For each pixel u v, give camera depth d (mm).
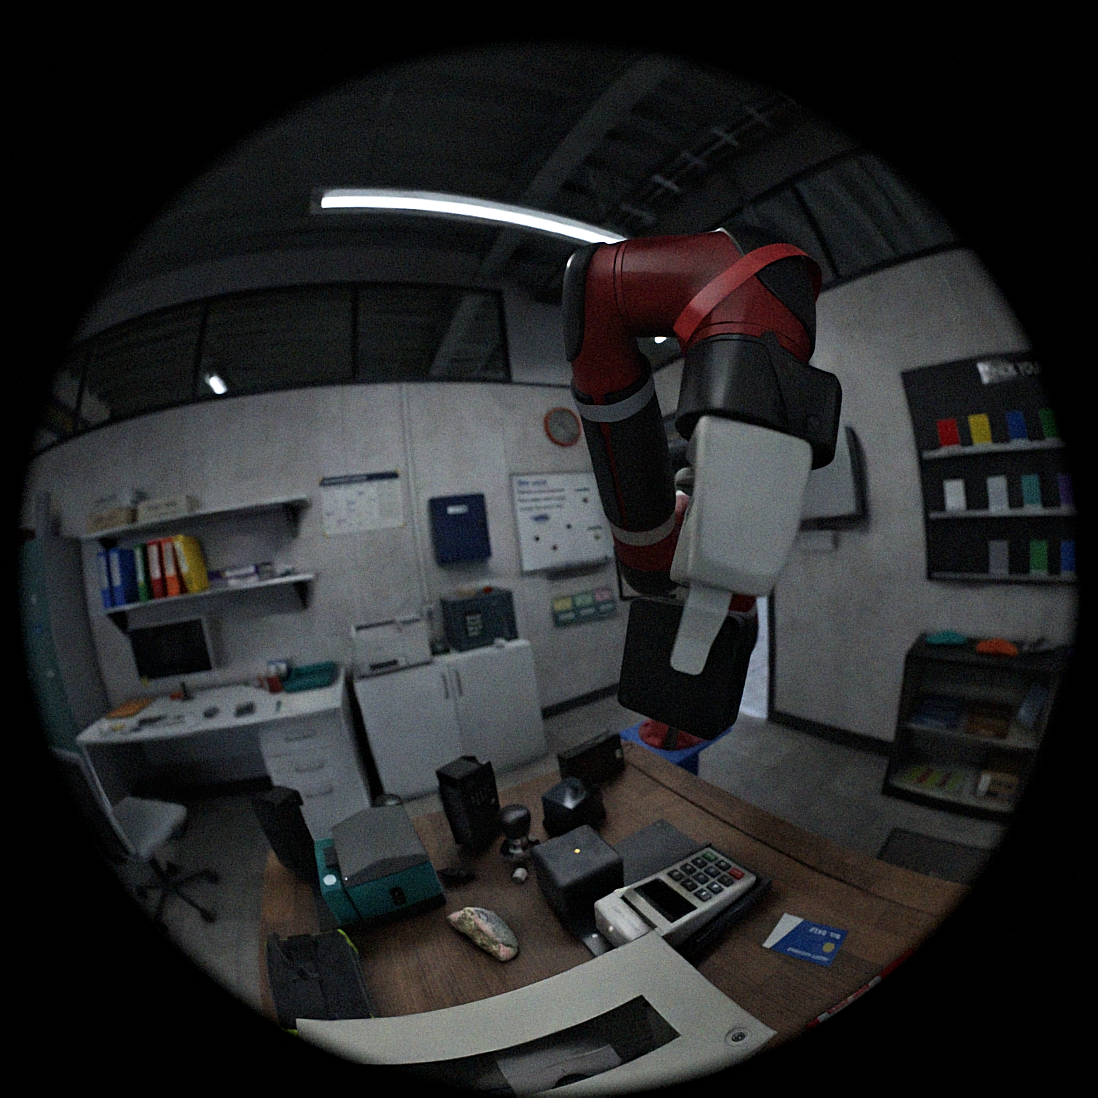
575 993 178
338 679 1960
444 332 3670
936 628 1311
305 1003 165
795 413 188
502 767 2215
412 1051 115
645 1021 199
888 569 1530
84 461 1334
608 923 301
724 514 140
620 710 2865
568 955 302
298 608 2116
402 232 2201
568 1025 149
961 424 1056
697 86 939
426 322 3617
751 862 388
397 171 1578
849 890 281
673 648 206
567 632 2960
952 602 1231
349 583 2260
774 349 187
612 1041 180
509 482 2734
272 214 1540
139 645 1433
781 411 189
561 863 379
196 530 1806
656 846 453
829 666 1876
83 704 1142
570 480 2940
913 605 1420
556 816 521
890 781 1269
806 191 1651
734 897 318
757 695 2676
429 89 943
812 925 256
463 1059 159
